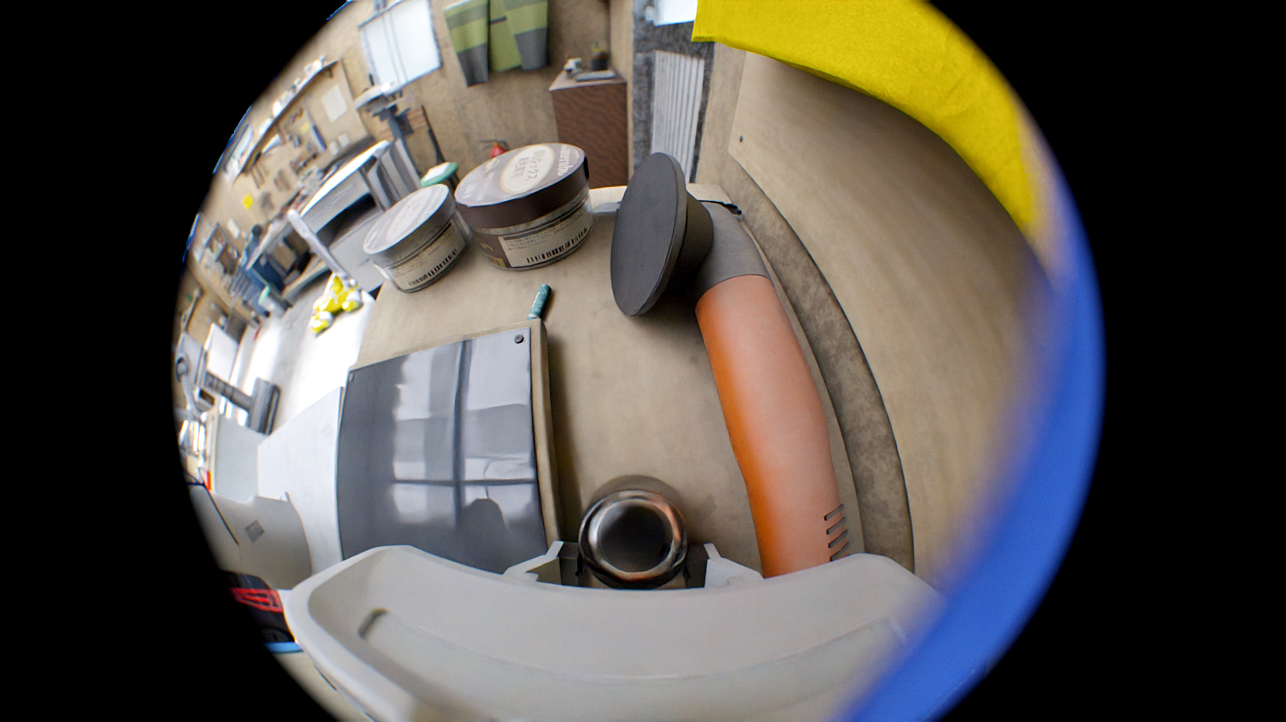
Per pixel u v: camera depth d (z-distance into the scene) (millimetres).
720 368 164
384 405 164
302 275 1298
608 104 894
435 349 185
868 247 126
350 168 598
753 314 154
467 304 235
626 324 225
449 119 1216
